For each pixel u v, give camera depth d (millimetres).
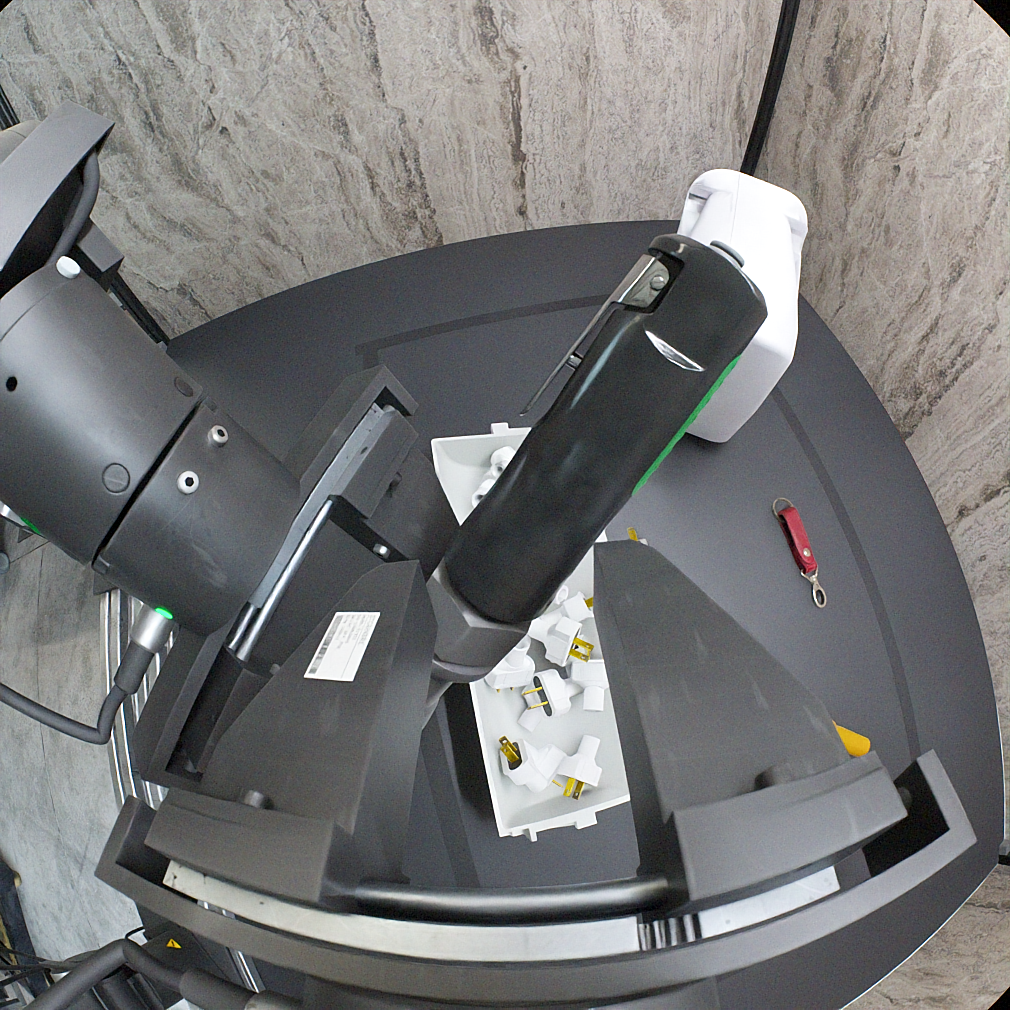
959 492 350
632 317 83
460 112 415
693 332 79
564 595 331
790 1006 172
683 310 77
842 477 422
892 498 405
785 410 462
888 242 342
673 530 411
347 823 52
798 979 191
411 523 151
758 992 195
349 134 407
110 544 70
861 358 478
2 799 854
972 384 292
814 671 341
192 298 546
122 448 66
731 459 438
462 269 587
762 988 197
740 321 75
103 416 62
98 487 64
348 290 587
